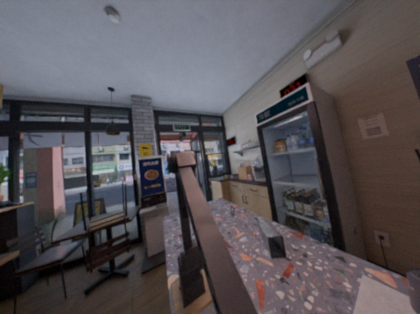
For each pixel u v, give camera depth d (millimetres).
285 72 1520
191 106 2501
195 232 157
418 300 240
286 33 1200
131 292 1078
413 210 763
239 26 1082
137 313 898
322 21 1110
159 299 992
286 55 1482
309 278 391
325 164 798
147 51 1196
